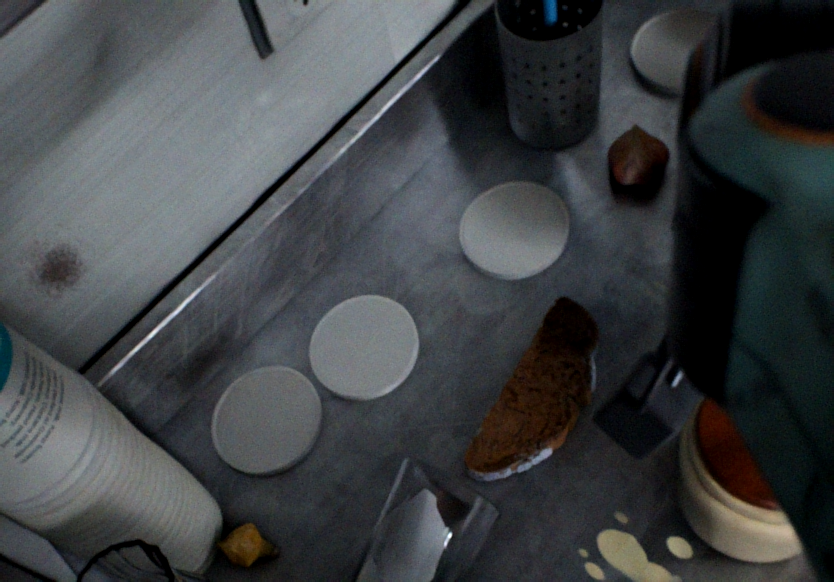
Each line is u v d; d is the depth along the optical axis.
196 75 0.647
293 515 0.733
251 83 0.690
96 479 0.559
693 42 0.856
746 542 0.583
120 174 0.647
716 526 0.589
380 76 0.797
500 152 0.855
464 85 0.841
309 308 0.821
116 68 0.596
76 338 0.706
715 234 0.148
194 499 0.686
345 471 0.741
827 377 0.125
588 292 0.768
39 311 0.664
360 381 0.767
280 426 0.764
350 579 0.699
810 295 0.126
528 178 0.835
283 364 0.800
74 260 0.659
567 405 0.713
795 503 0.145
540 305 0.772
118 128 0.624
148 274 0.724
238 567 0.723
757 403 0.151
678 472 0.608
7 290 0.633
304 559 0.714
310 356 0.788
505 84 0.818
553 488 0.697
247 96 0.694
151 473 0.622
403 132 0.812
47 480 0.529
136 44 0.597
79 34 0.563
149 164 0.662
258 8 0.641
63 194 0.622
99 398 0.571
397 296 0.807
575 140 0.838
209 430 0.785
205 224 0.739
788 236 0.130
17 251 0.620
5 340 0.483
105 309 0.711
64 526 0.573
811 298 0.126
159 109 0.640
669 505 0.673
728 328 0.156
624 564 0.660
